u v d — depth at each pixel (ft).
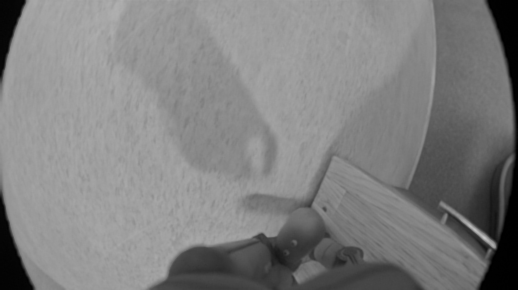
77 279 0.393
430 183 1.632
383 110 0.972
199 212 0.638
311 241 0.209
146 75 0.434
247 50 0.537
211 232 0.690
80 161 0.378
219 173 0.625
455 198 1.052
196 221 0.645
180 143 0.539
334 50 0.668
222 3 0.455
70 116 0.324
